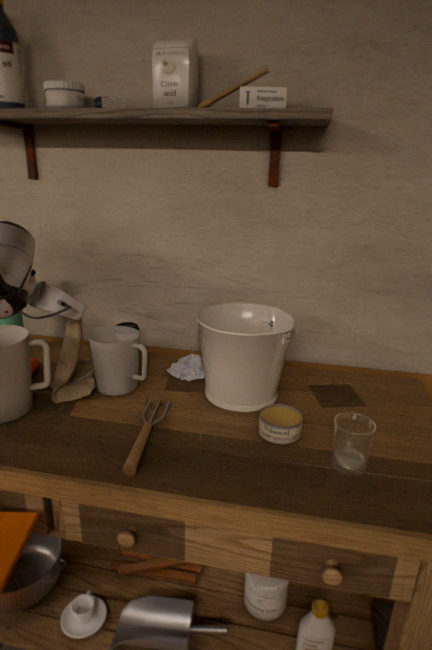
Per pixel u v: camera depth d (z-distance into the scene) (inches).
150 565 51.25
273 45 38.72
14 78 40.31
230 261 45.94
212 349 36.63
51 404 38.29
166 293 48.53
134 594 48.72
